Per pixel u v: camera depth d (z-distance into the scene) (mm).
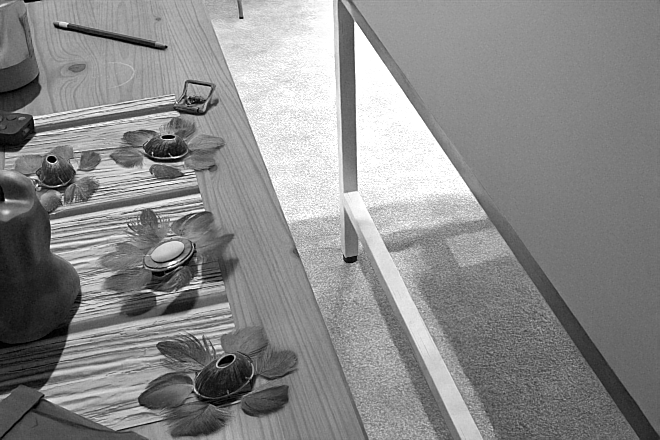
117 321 692
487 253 2181
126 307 704
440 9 1138
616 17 735
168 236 774
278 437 598
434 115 1241
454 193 2384
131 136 904
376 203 2362
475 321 1995
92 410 621
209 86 955
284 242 763
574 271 901
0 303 661
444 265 2152
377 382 1863
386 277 1798
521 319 1995
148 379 642
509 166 1014
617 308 827
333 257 2191
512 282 2094
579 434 1736
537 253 983
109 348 669
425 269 2143
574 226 882
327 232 2271
